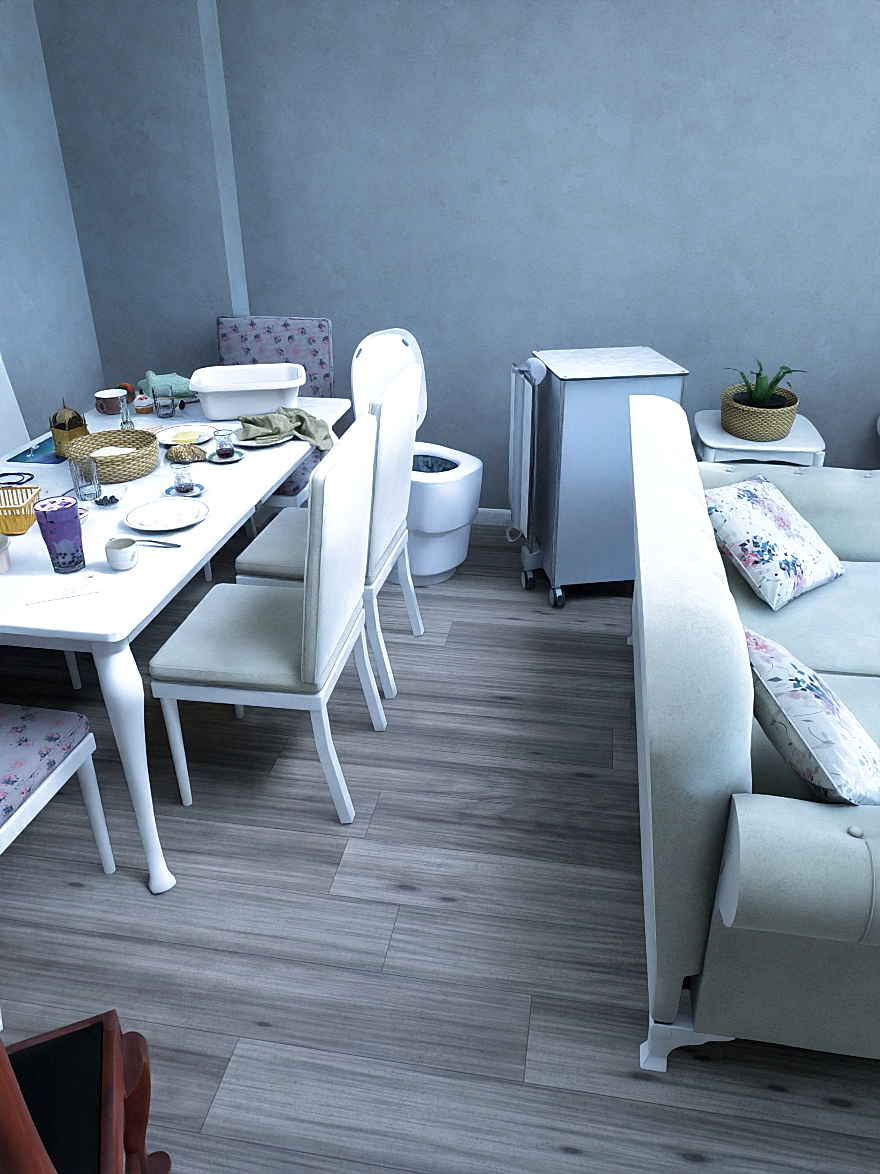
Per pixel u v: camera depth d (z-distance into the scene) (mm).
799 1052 1690
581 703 2742
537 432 3149
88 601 1771
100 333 3753
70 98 3341
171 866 2146
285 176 3503
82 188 3487
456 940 1937
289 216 3570
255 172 3516
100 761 2515
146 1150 1541
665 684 1345
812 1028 1549
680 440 2251
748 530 2394
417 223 3496
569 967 1870
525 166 3334
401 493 2755
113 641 1669
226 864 2149
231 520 2147
